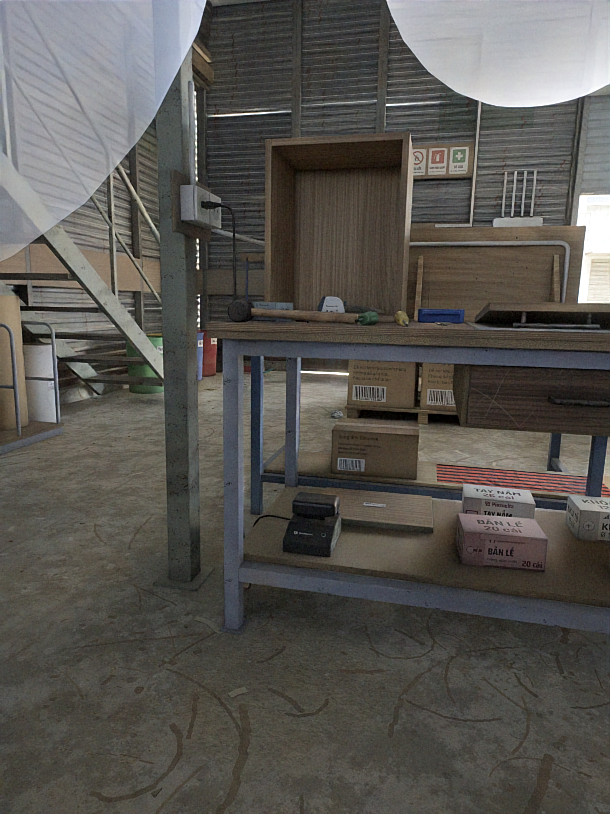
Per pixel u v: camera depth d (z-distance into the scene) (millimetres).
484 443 3475
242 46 6571
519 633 1454
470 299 2095
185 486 1618
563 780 1009
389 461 2140
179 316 1534
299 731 1107
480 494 1664
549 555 1467
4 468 2787
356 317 1335
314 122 6528
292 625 1468
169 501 1639
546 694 1229
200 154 6874
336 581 1348
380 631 1449
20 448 3165
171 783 985
